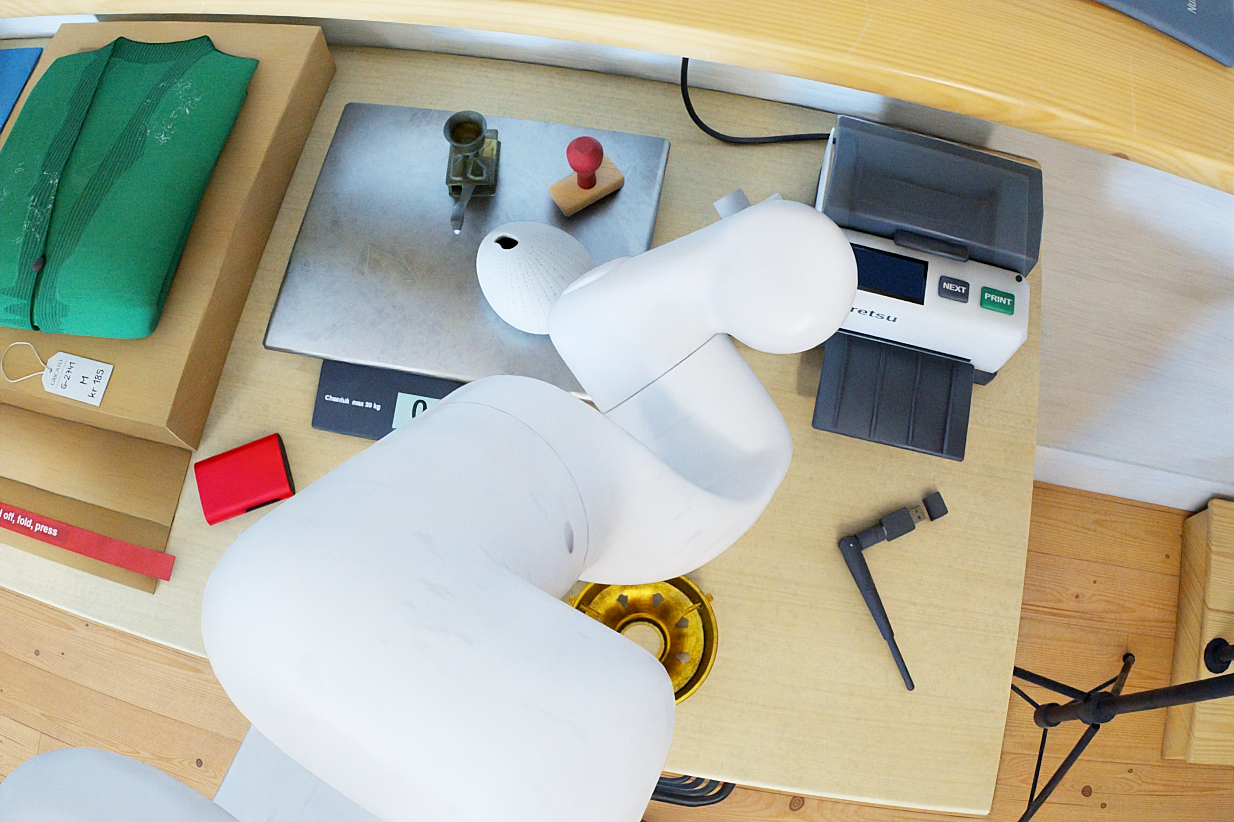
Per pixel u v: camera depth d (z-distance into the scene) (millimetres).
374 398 791
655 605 763
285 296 803
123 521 782
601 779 244
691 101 907
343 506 281
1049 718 1338
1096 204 930
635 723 256
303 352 789
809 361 824
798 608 761
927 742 725
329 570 261
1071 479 1653
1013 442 801
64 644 1608
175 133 788
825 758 724
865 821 1518
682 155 887
